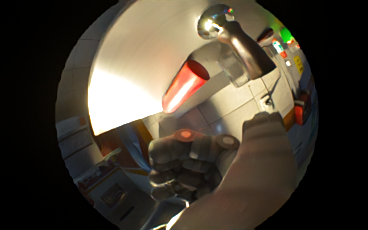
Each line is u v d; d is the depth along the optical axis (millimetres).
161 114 523
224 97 375
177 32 53
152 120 564
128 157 1009
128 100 118
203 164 66
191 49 95
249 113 346
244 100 342
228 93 363
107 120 109
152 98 187
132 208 963
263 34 69
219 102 389
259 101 310
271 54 181
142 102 168
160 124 547
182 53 95
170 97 176
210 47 108
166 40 59
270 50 173
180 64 122
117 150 969
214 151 51
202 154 53
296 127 185
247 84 317
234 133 398
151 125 581
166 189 61
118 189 1706
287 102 219
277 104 262
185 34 61
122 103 111
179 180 69
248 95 328
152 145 51
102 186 1053
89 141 337
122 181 2239
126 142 659
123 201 1319
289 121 227
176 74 150
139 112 209
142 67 77
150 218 599
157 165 58
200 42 86
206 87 377
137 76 85
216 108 402
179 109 453
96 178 1054
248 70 56
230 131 404
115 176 2105
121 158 1266
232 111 379
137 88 109
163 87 171
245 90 327
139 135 677
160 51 70
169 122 517
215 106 401
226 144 51
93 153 314
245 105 345
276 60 184
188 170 77
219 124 416
